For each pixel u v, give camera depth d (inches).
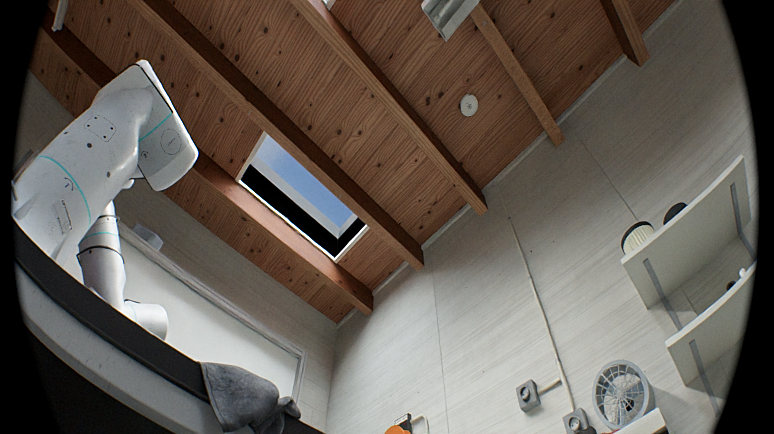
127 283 59.93
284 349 79.06
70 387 17.11
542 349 58.23
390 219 97.36
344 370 106.13
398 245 94.98
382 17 71.80
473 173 90.60
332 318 122.12
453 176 83.33
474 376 67.07
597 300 54.22
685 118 54.44
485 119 82.87
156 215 91.32
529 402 53.63
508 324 66.62
